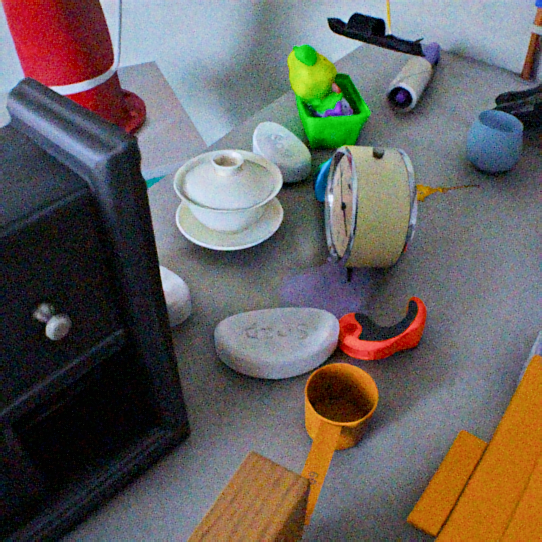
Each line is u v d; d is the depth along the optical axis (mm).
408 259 533
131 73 977
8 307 250
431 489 256
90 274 280
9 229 228
